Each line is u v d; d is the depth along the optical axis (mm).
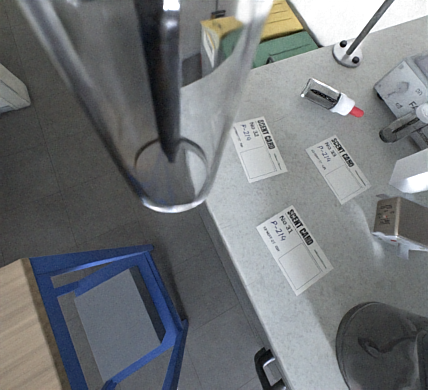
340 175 245
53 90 1211
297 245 215
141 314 730
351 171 249
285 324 193
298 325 194
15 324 269
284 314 196
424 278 222
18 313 273
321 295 205
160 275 900
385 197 230
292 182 236
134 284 755
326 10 717
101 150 1141
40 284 304
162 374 888
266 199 227
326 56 301
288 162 243
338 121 270
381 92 275
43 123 1146
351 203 238
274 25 759
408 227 205
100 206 1055
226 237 210
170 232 1059
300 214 226
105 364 678
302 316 197
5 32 1285
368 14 608
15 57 1243
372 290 212
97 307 721
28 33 1303
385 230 215
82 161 1111
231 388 902
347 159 253
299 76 284
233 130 246
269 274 205
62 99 1201
